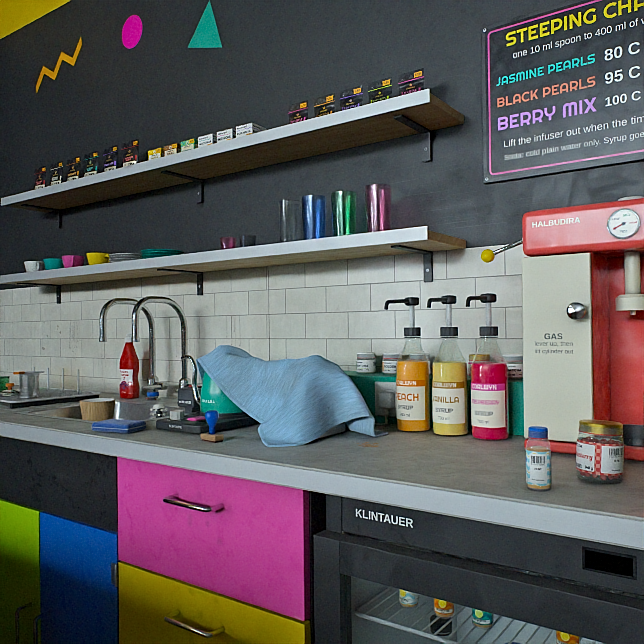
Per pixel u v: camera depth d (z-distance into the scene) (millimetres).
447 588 938
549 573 887
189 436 1384
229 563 1195
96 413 1882
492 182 1504
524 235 1170
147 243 2267
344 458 1130
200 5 2105
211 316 2065
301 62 1855
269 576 1137
